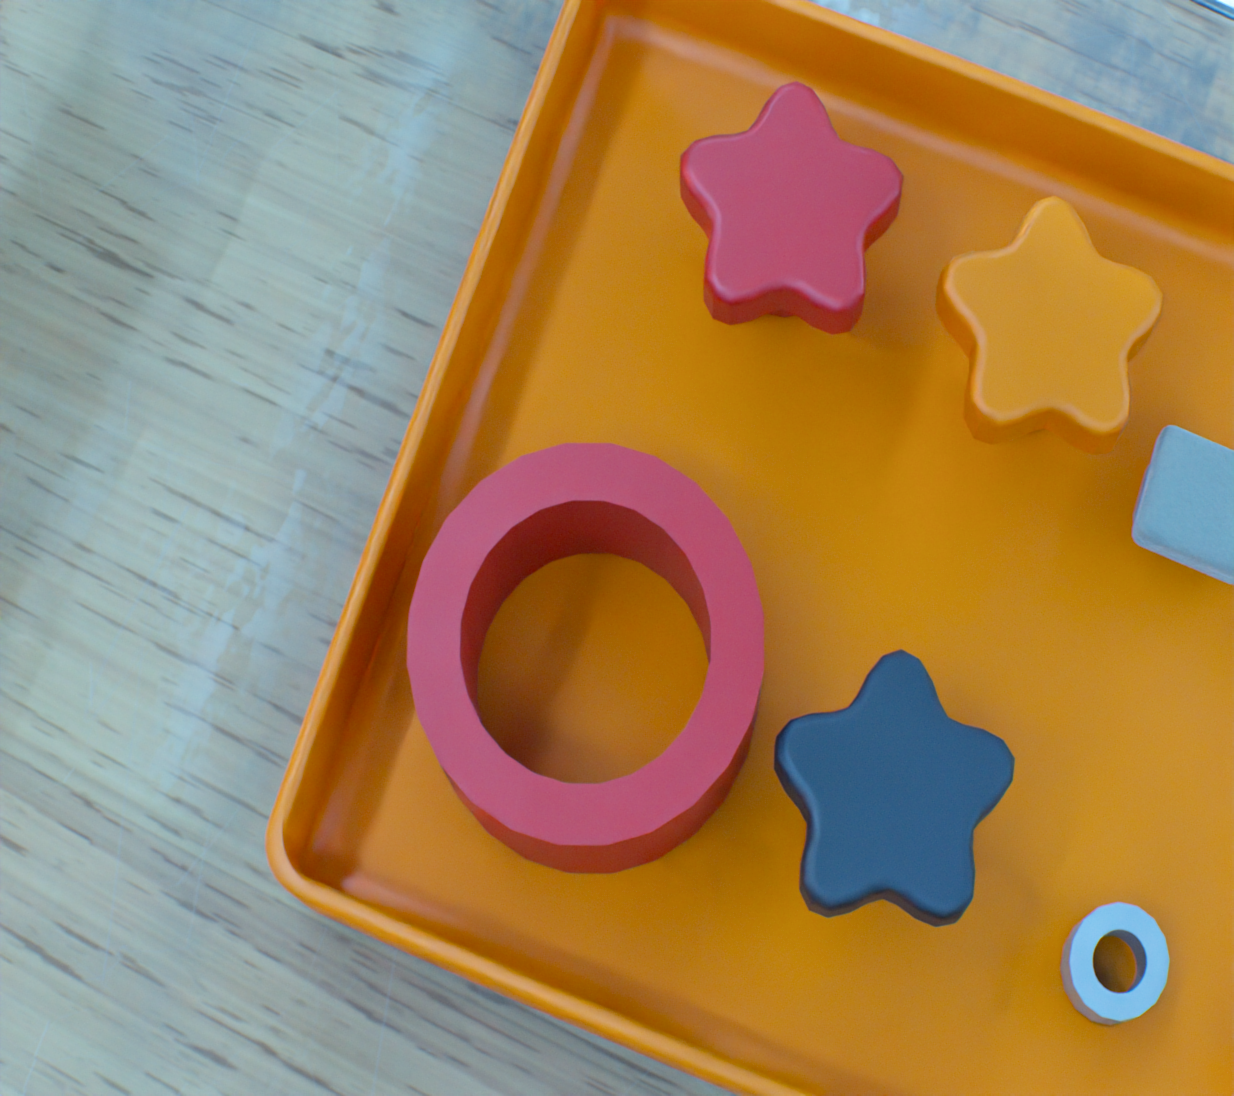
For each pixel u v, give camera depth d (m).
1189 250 0.347
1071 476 0.338
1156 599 0.332
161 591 0.342
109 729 0.337
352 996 0.325
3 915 0.330
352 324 0.353
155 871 0.331
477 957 0.304
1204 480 0.324
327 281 0.355
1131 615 0.331
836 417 0.342
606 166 0.355
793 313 0.328
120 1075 0.323
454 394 0.336
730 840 0.325
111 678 0.339
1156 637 0.330
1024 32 0.361
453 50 0.365
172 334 0.354
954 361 0.343
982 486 0.338
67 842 0.333
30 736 0.337
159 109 0.364
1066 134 0.338
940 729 0.302
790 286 0.321
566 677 0.333
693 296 0.348
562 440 0.343
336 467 0.346
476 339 0.340
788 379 0.344
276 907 0.329
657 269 0.350
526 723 0.331
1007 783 0.301
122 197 0.361
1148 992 0.308
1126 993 0.308
